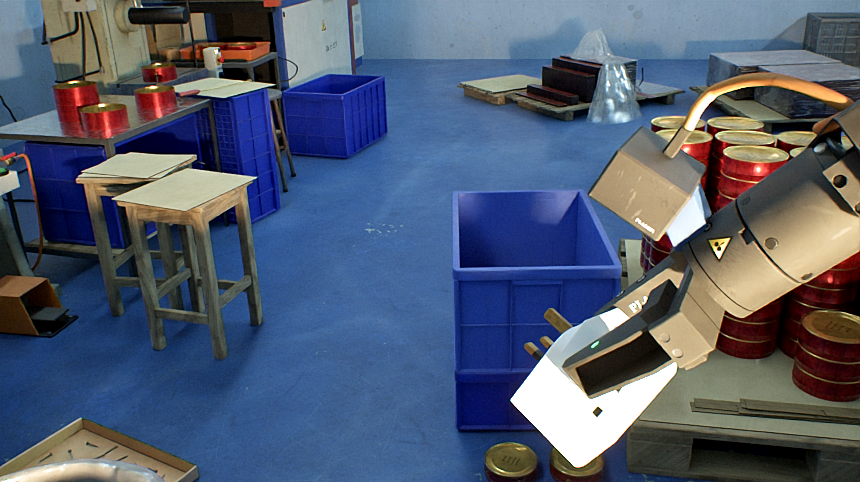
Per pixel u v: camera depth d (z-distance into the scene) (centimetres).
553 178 410.3
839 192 36.3
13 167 464.1
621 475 189.8
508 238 248.7
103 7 373.9
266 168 365.1
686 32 728.7
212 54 418.4
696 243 42.1
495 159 446.8
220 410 221.1
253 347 254.0
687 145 226.1
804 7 699.9
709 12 717.9
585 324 46.1
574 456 47.2
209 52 418.3
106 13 376.5
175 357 249.6
